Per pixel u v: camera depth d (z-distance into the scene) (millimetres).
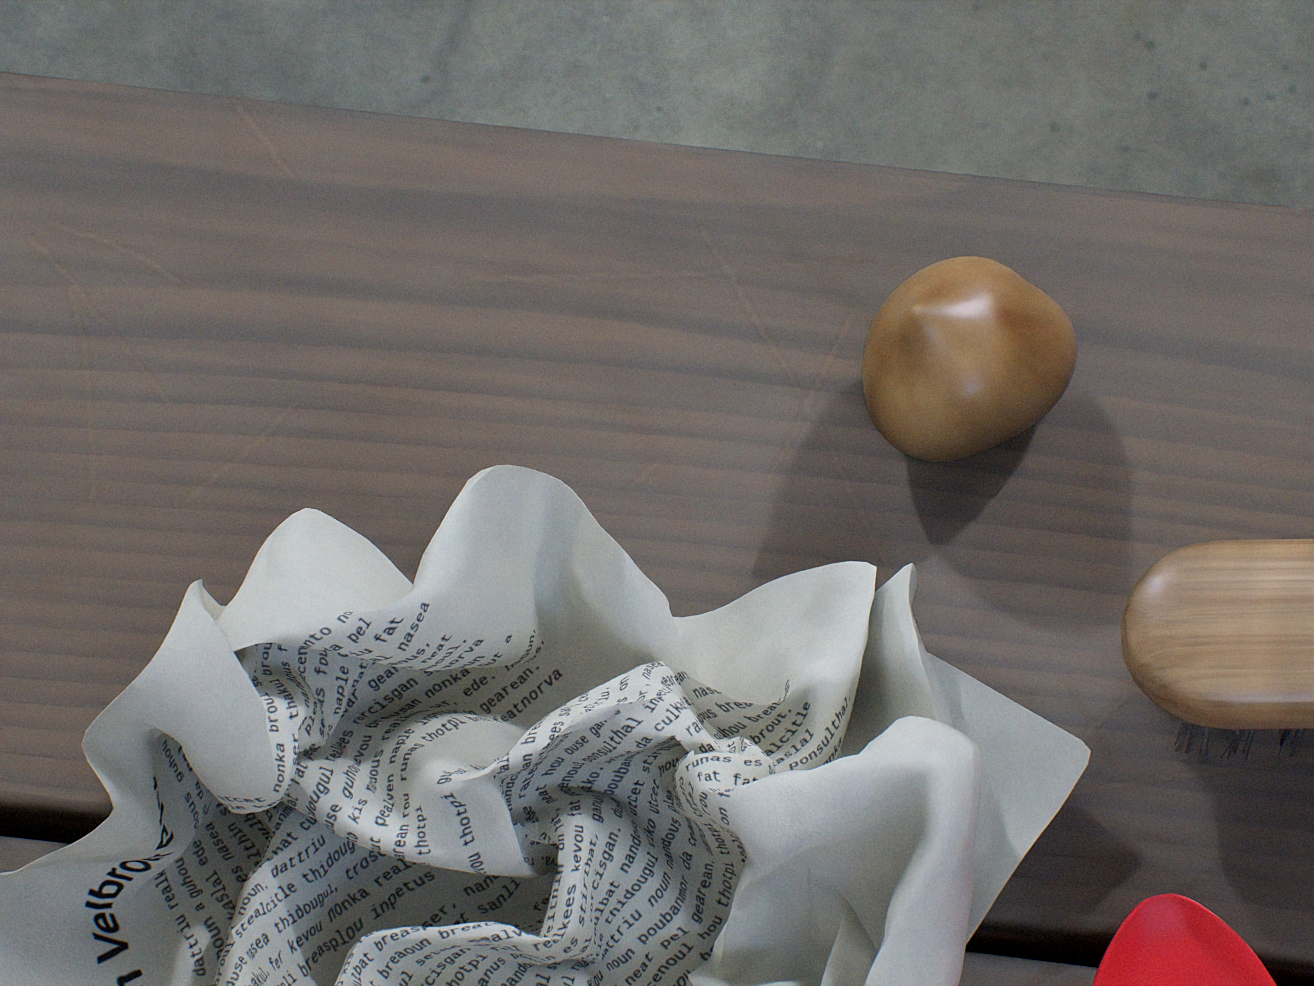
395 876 555
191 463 587
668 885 544
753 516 581
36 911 537
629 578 551
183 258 603
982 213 603
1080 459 584
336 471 586
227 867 553
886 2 1620
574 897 530
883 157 1587
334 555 548
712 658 568
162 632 574
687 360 593
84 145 612
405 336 596
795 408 589
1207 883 553
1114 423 586
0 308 600
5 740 567
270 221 605
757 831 518
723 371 592
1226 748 562
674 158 609
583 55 1612
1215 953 539
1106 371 590
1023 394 563
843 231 602
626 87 1605
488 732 552
